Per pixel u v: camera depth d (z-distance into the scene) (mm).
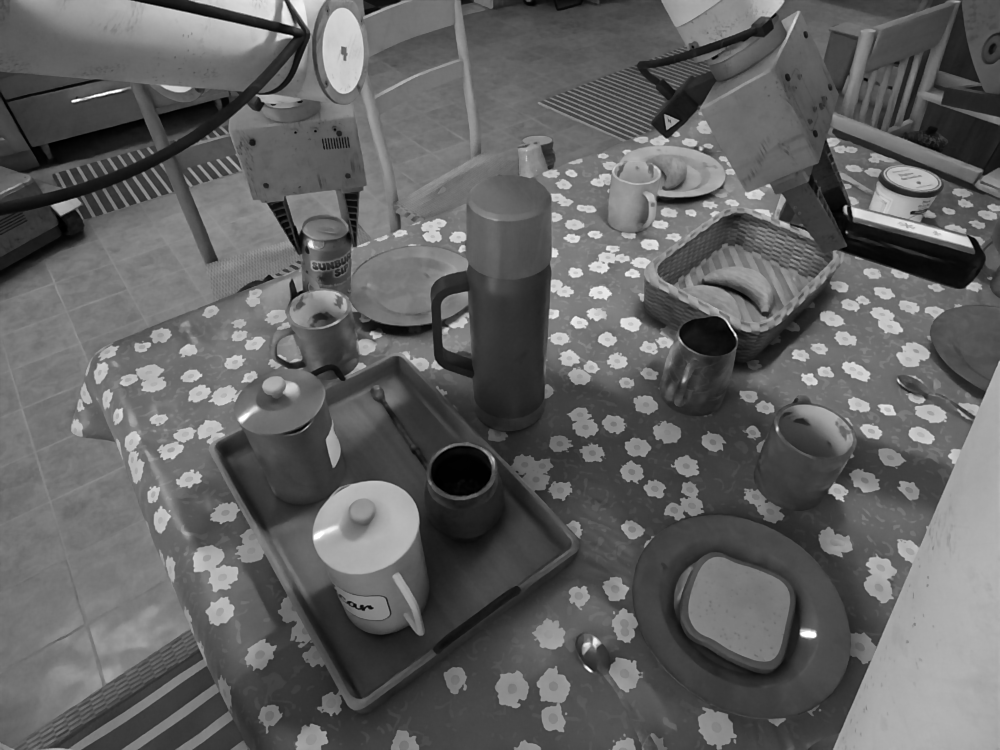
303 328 773
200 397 824
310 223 834
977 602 170
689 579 623
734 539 655
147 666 879
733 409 799
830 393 816
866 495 707
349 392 807
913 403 802
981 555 168
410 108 3271
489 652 592
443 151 2933
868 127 1343
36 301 2189
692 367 720
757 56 518
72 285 2250
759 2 495
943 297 949
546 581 634
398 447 754
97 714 837
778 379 834
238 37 410
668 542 651
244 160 697
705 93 571
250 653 589
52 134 2780
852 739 241
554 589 635
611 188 1048
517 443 765
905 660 203
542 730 545
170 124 3171
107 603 1424
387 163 1669
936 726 191
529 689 569
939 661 186
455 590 628
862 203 1138
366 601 544
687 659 571
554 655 589
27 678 1312
